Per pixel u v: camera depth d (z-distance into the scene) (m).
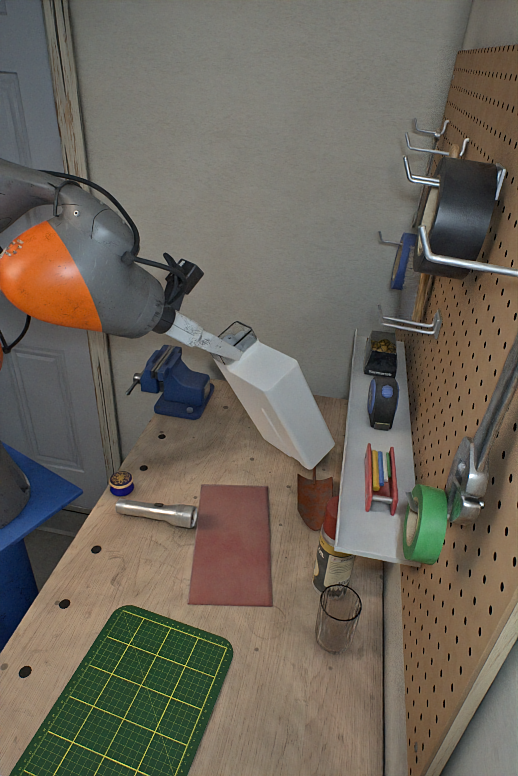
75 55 1.197
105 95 1.230
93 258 0.614
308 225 1.296
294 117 1.175
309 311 1.417
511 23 0.661
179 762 0.705
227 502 1.116
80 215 0.610
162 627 0.868
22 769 0.689
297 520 1.087
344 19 1.063
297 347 1.483
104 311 0.657
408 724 0.530
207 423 1.350
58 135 1.410
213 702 0.773
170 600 0.914
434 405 0.648
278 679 0.809
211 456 1.242
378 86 1.112
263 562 0.989
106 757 0.706
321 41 1.090
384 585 0.963
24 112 1.396
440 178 0.511
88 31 1.166
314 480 1.179
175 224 1.363
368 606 0.926
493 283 0.473
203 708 0.765
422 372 0.772
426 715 0.471
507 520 0.351
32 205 0.660
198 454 1.246
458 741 0.447
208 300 1.460
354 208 1.253
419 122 1.132
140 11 1.126
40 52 1.310
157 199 1.337
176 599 0.916
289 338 1.473
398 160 1.180
